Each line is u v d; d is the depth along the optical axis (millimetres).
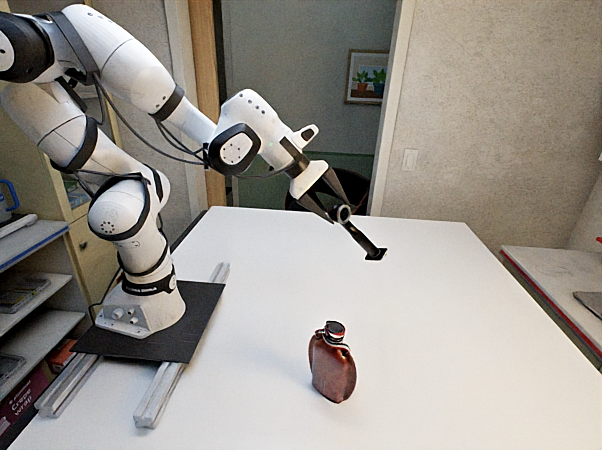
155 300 775
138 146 1763
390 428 644
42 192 1349
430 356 812
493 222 1768
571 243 1748
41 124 582
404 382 741
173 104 644
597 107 1473
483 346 848
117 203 600
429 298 1022
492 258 1260
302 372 756
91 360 726
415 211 1782
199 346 815
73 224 1453
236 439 615
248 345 824
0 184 1351
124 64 546
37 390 1429
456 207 1749
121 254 716
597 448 623
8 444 596
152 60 575
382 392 716
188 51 1596
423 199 1746
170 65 1563
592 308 966
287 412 667
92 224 604
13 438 606
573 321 948
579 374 778
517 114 1517
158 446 599
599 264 1230
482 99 1502
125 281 761
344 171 2357
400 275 1132
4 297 1313
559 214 1713
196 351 801
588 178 1616
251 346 821
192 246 1263
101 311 841
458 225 1525
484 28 1380
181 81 1578
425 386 734
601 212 1576
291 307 961
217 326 880
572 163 1592
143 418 613
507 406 696
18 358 1323
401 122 1581
